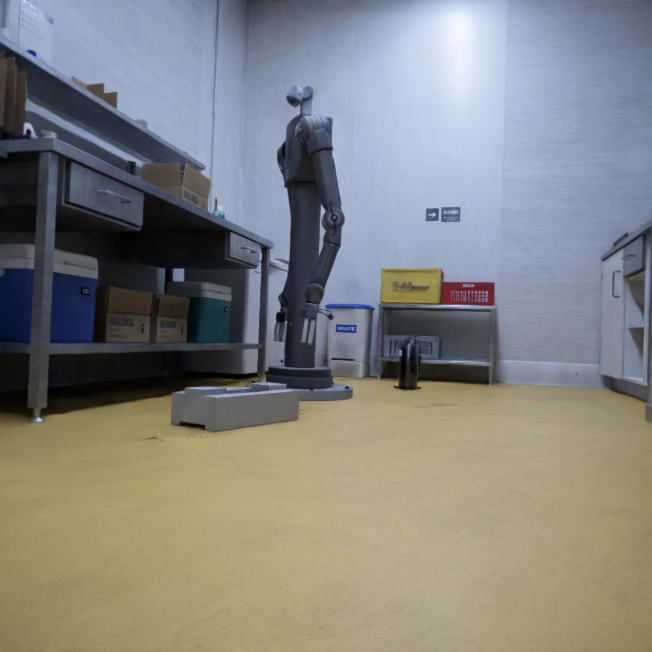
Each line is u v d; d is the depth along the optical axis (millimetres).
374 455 1492
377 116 4794
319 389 2787
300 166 2823
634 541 902
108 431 1699
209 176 4548
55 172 1836
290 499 1063
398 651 558
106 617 603
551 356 4388
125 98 3471
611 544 884
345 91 4871
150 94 3725
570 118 4404
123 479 1161
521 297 4457
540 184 4446
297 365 2877
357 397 2938
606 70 4348
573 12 4421
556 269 4398
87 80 3140
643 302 3605
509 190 4504
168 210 2631
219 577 712
